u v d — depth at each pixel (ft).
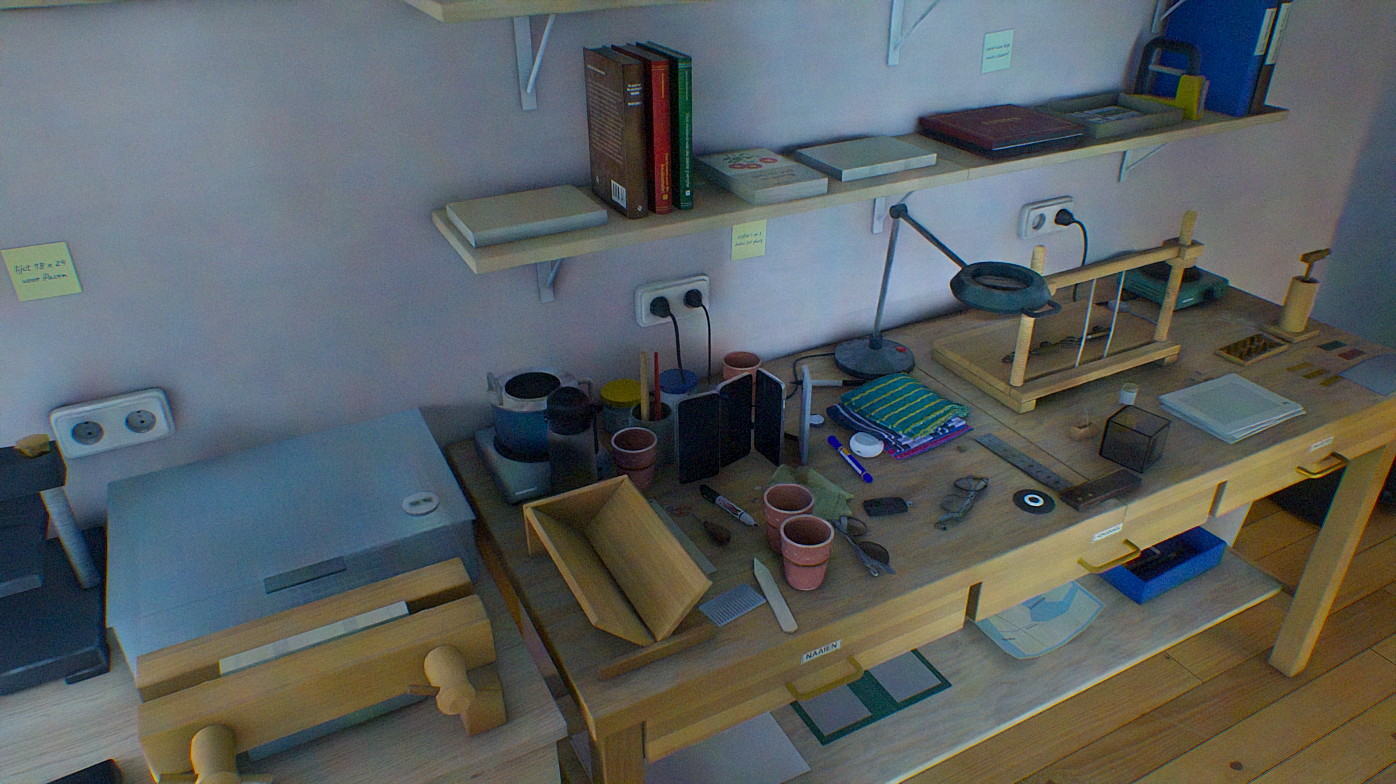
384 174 4.886
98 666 4.132
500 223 4.675
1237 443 5.703
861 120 6.135
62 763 3.757
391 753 3.790
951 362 6.467
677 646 4.232
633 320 5.991
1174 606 7.454
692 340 6.277
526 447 5.214
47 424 4.659
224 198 4.585
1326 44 8.030
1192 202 8.122
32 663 3.997
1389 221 9.792
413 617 3.776
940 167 5.682
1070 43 6.683
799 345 6.739
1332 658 7.996
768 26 5.534
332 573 4.125
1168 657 8.016
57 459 4.103
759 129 5.809
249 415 5.109
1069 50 6.707
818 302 6.645
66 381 4.614
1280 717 7.463
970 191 6.857
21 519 4.171
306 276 4.928
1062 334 6.651
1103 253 7.865
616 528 4.739
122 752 3.801
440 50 4.749
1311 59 8.024
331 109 4.634
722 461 5.475
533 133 5.158
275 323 4.960
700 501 5.229
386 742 3.837
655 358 5.315
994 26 6.304
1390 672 7.860
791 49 5.670
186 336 4.782
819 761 6.215
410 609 3.888
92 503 4.927
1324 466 6.294
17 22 3.930
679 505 5.198
